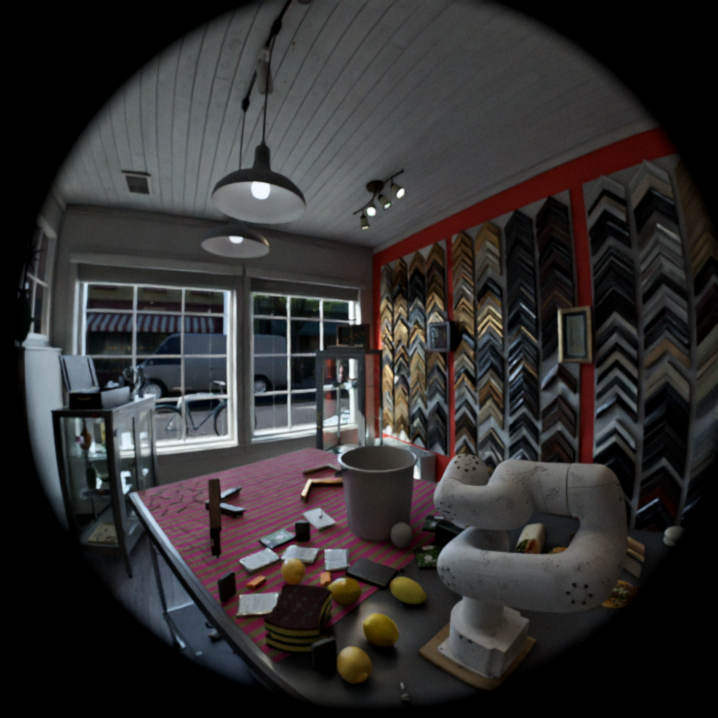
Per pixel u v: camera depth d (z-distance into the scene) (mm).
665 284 1418
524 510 452
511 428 2209
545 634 564
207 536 973
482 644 485
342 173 2207
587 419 1793
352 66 1287
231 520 1089
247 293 3070
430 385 2944
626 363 1592
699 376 1279
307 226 3165
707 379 1250
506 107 1522
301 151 1931
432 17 1027
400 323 3332
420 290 3065
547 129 1668
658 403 1448
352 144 1875
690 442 1311
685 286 1337
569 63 1168
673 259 1372
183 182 2191
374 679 492
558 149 1848
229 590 700
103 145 1609
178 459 2696
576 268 1854
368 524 975
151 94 1303
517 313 2173
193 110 1480
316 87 1408
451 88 1416
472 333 2521
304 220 3010
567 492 429
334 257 3610
